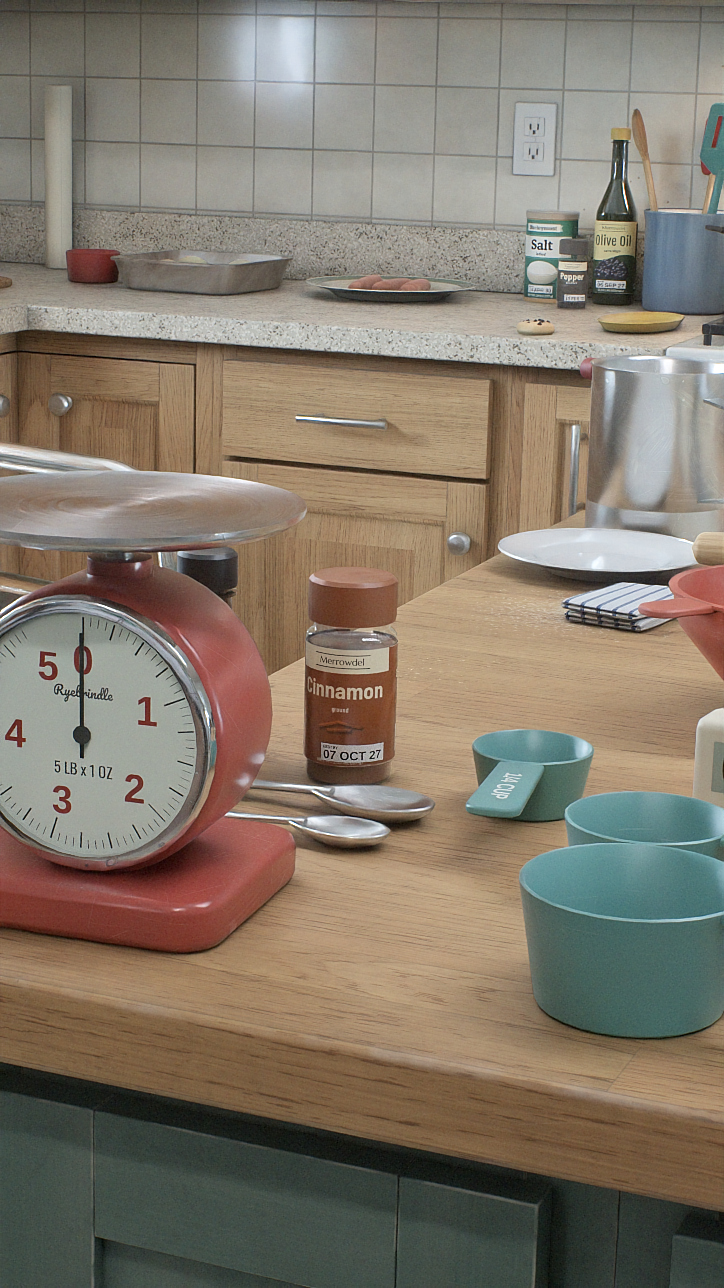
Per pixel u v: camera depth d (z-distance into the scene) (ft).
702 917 2.845
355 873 3.469
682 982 2.871
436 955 3.156
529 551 5.624
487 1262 2.962
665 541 5.740
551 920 2.889
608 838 3.238
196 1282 3.176
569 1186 2.970
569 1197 2.973
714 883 3.052
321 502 11.121
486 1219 2.949
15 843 3.342
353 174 12.800
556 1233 2.991
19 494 3.287
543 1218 2.946
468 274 12.618
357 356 10.966
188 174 13.184
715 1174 2.707
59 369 11.600
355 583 3.797
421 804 3.722
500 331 10.710
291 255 12.996
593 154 12.257
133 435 11.523
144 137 13.242
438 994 3.023
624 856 3.109
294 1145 3.063
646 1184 2.744
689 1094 2.744
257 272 12.210
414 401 10.828
